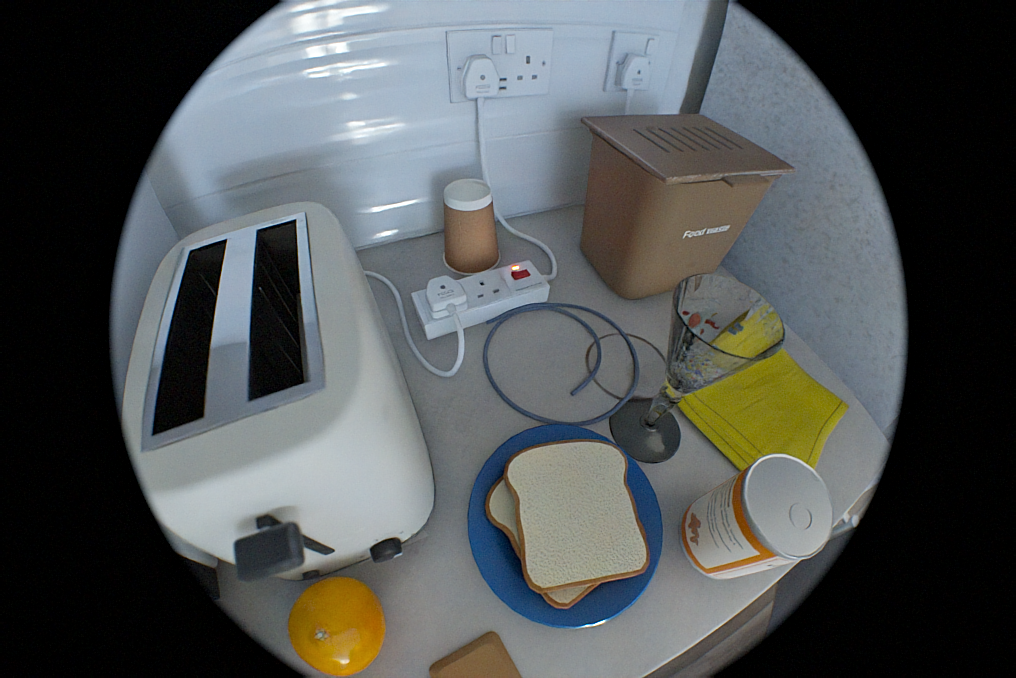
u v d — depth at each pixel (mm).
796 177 435
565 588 236
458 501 311
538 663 232
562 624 237
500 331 444
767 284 530
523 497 278
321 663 182
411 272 514
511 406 372
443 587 265
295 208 277
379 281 500
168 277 221
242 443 147
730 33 437
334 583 223
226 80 319
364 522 208
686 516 292
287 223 266
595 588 257
